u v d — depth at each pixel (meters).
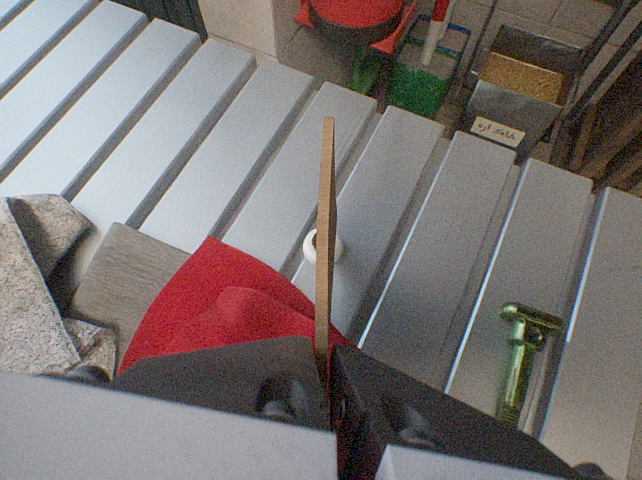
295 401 0.070
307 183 0.270
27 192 0.269
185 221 0.259
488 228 0.257
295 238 0.254
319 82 0.962
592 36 1.128
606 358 0.224
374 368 0.098
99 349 0.217
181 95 0.300
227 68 0.310
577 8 1.088
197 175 0.273
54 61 0.314
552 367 0.230
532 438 0.072
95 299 0.226
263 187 0.269
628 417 0.213
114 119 0.292
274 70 0.308
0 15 0.335
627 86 1.054
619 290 0.239
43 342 0.199
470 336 0.230
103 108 0.296
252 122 0.290
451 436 0.065
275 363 0.084
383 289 0.253
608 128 1.055
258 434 0.050
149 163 0.277
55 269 0.247
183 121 0.290
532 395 0.218
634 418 0.212
